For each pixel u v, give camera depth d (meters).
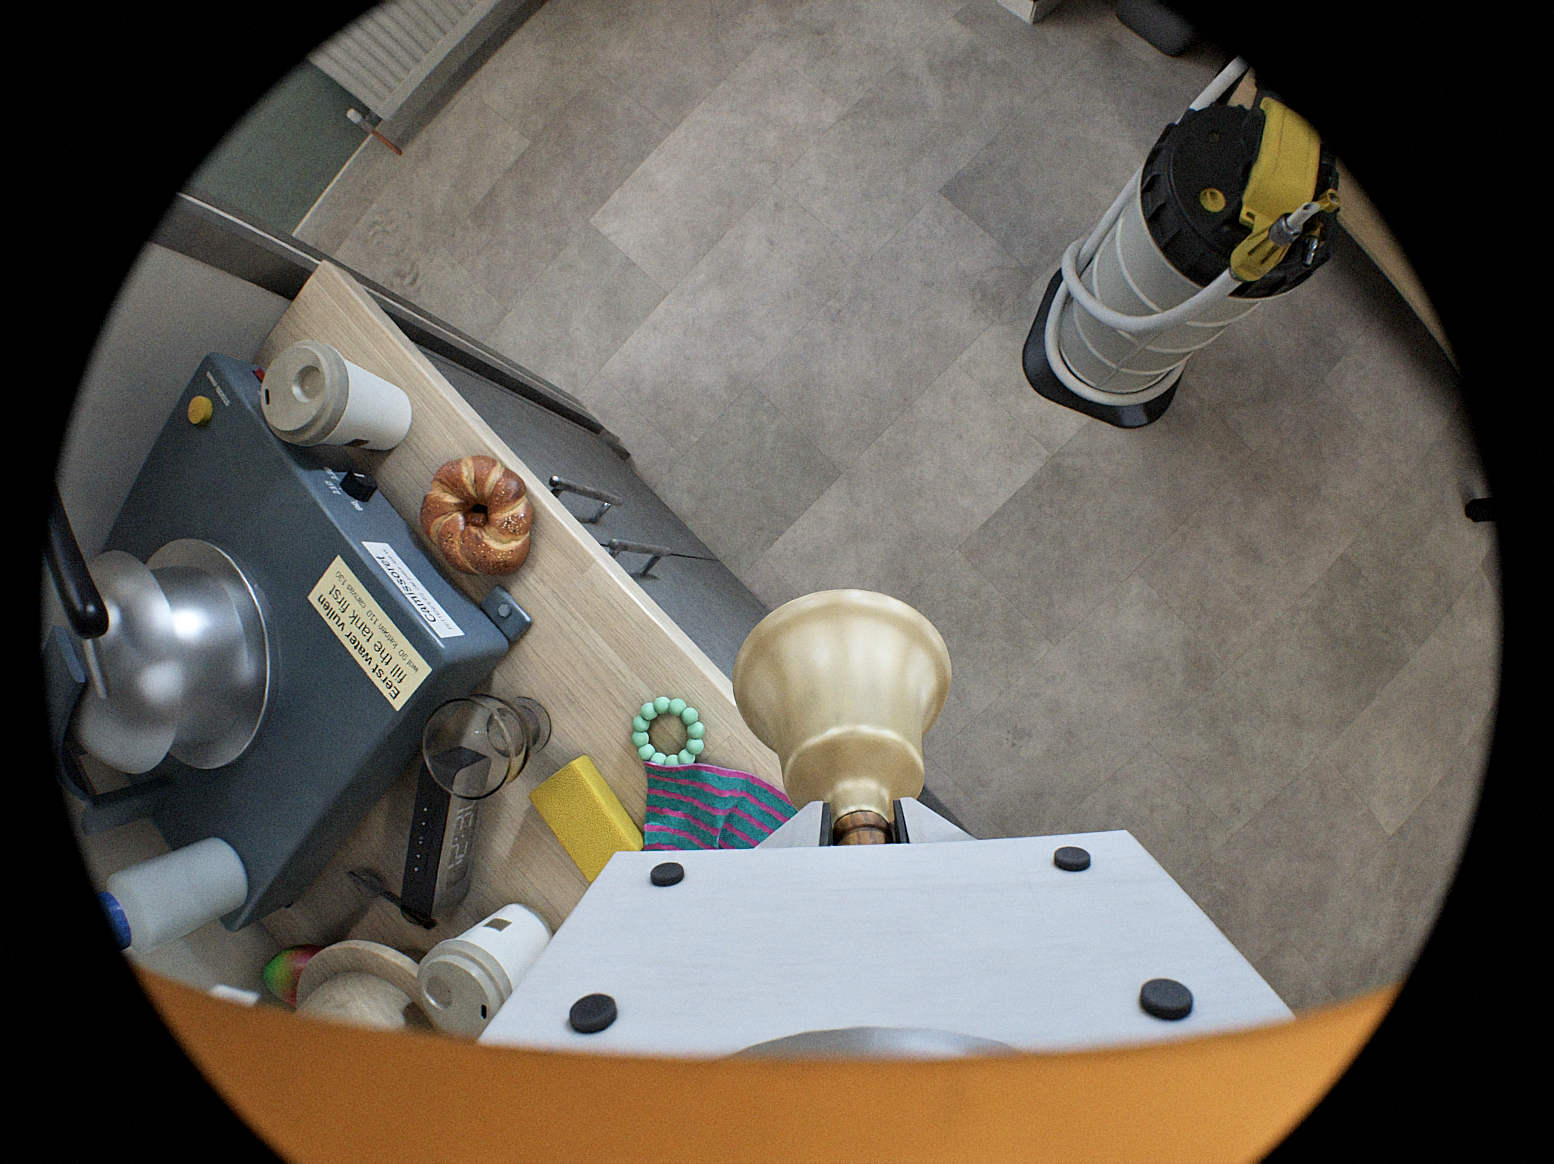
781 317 1.420
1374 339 1.195
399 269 1.583
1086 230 1.295
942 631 1.400
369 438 0.551
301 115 1.305
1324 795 1.273
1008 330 1.339
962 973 0.080
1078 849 0.105
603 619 0.565
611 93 1.457
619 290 1.481
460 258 1.549
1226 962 0.073
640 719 0.551
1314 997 1.291
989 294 1.341
